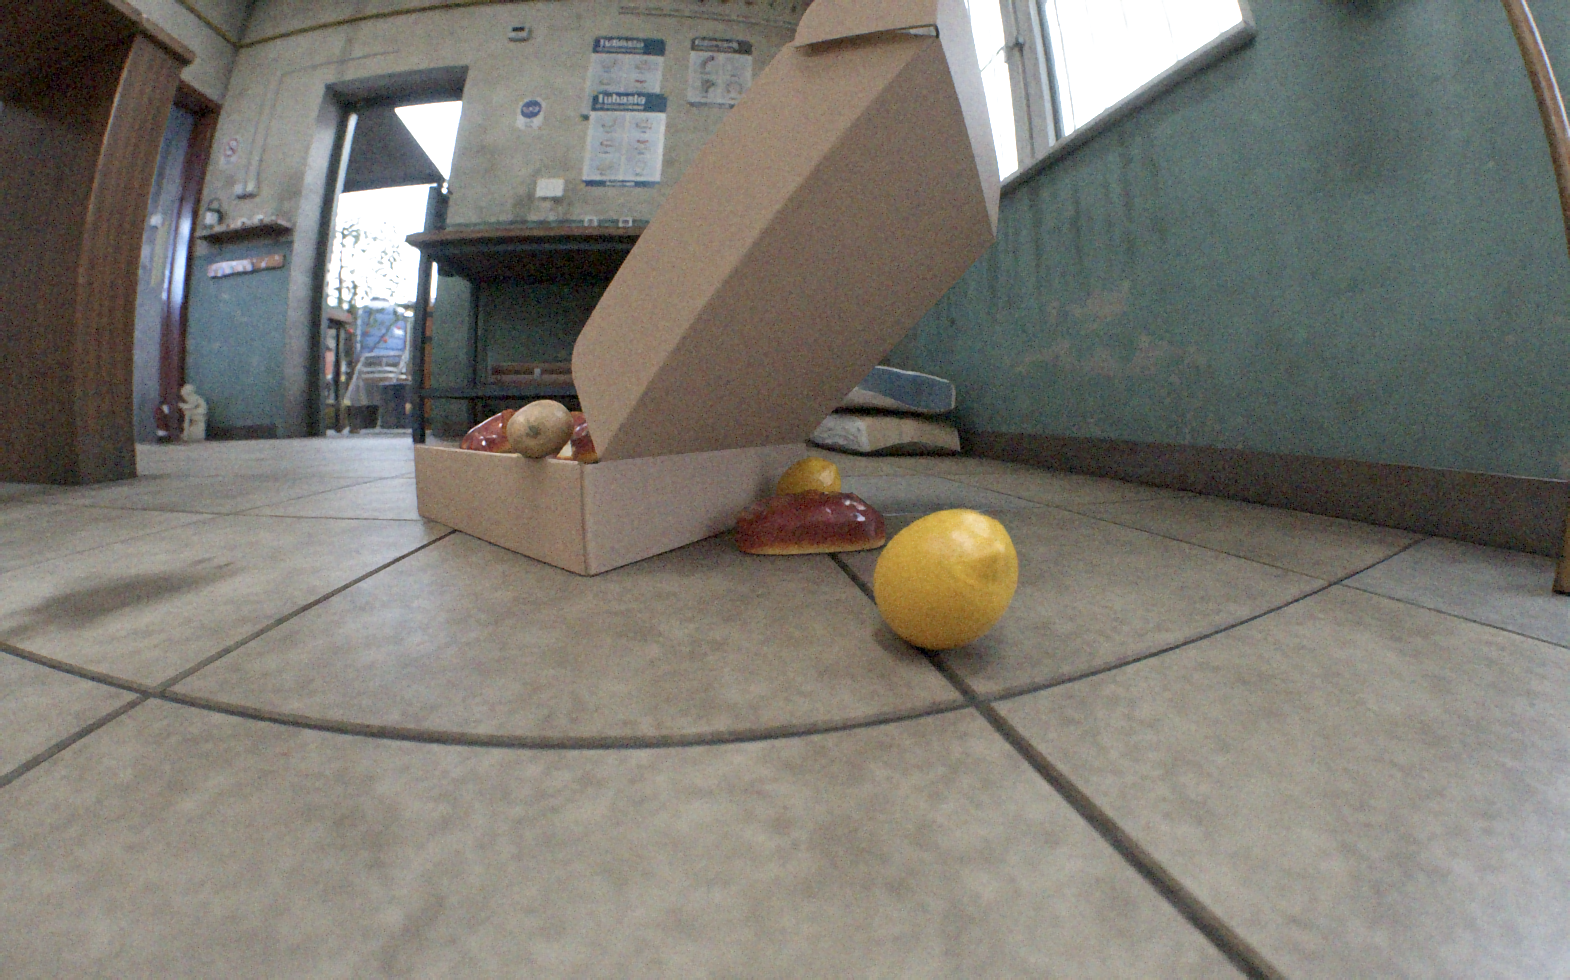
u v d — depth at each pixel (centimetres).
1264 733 11.4
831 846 9.7
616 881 8.2
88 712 6.4
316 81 166.0
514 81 197.4
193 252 157.1
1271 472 52.8
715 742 14.1
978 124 28.3
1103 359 86.9
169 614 13.8
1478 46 17.0
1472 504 26.7
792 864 9.2
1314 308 45.4
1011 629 22.1
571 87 205.3
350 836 7.4
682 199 24.4
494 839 8.7
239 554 23.8
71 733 5.3
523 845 8.7
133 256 43.1
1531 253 18.6
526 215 208.6
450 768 10.7
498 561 30.1
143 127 37.6
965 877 8.6
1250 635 18.4
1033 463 109.0
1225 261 58.3
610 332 27.5
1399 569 23.5
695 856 9.3
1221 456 61.2
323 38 162.0
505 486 32.3
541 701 15.0
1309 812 7.8
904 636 19.5
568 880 8.0
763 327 29.5
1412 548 27.9
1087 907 7.2
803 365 38.1
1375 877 5.2
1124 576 29.0
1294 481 49.2
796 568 32.2
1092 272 87.8
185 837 5.1
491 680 15.8
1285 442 51.1
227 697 10.4
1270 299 51.8
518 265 189.8
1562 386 17.4
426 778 10.1
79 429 36.0
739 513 37.4
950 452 134.6
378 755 10.4
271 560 23.9
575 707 14.9
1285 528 39.6
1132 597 25.1
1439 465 30.8
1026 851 9.1
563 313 218.3
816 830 10.3
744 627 22.6
